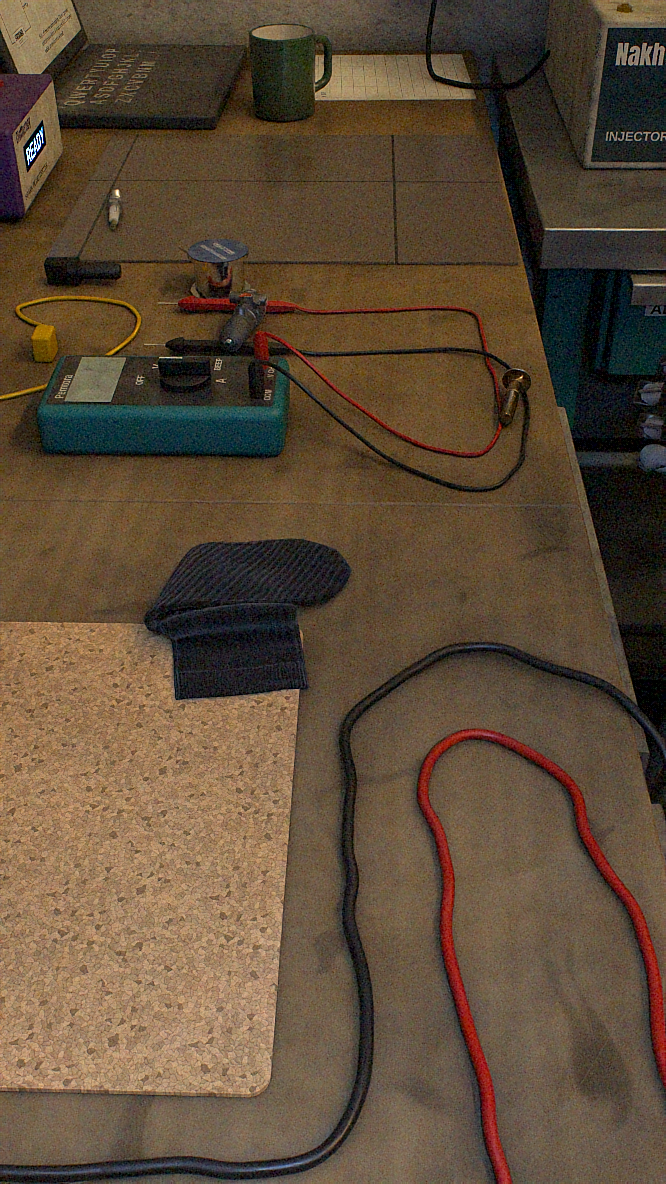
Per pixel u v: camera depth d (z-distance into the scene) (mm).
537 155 1381
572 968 534
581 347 1332
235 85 1608
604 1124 478
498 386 947
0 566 771
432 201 1261
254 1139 474
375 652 703
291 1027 513
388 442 887
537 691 676
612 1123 478
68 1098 488
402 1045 506
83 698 669
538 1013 517
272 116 1477
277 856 581
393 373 971
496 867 579
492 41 1743
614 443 2076
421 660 688
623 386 2090
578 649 704
